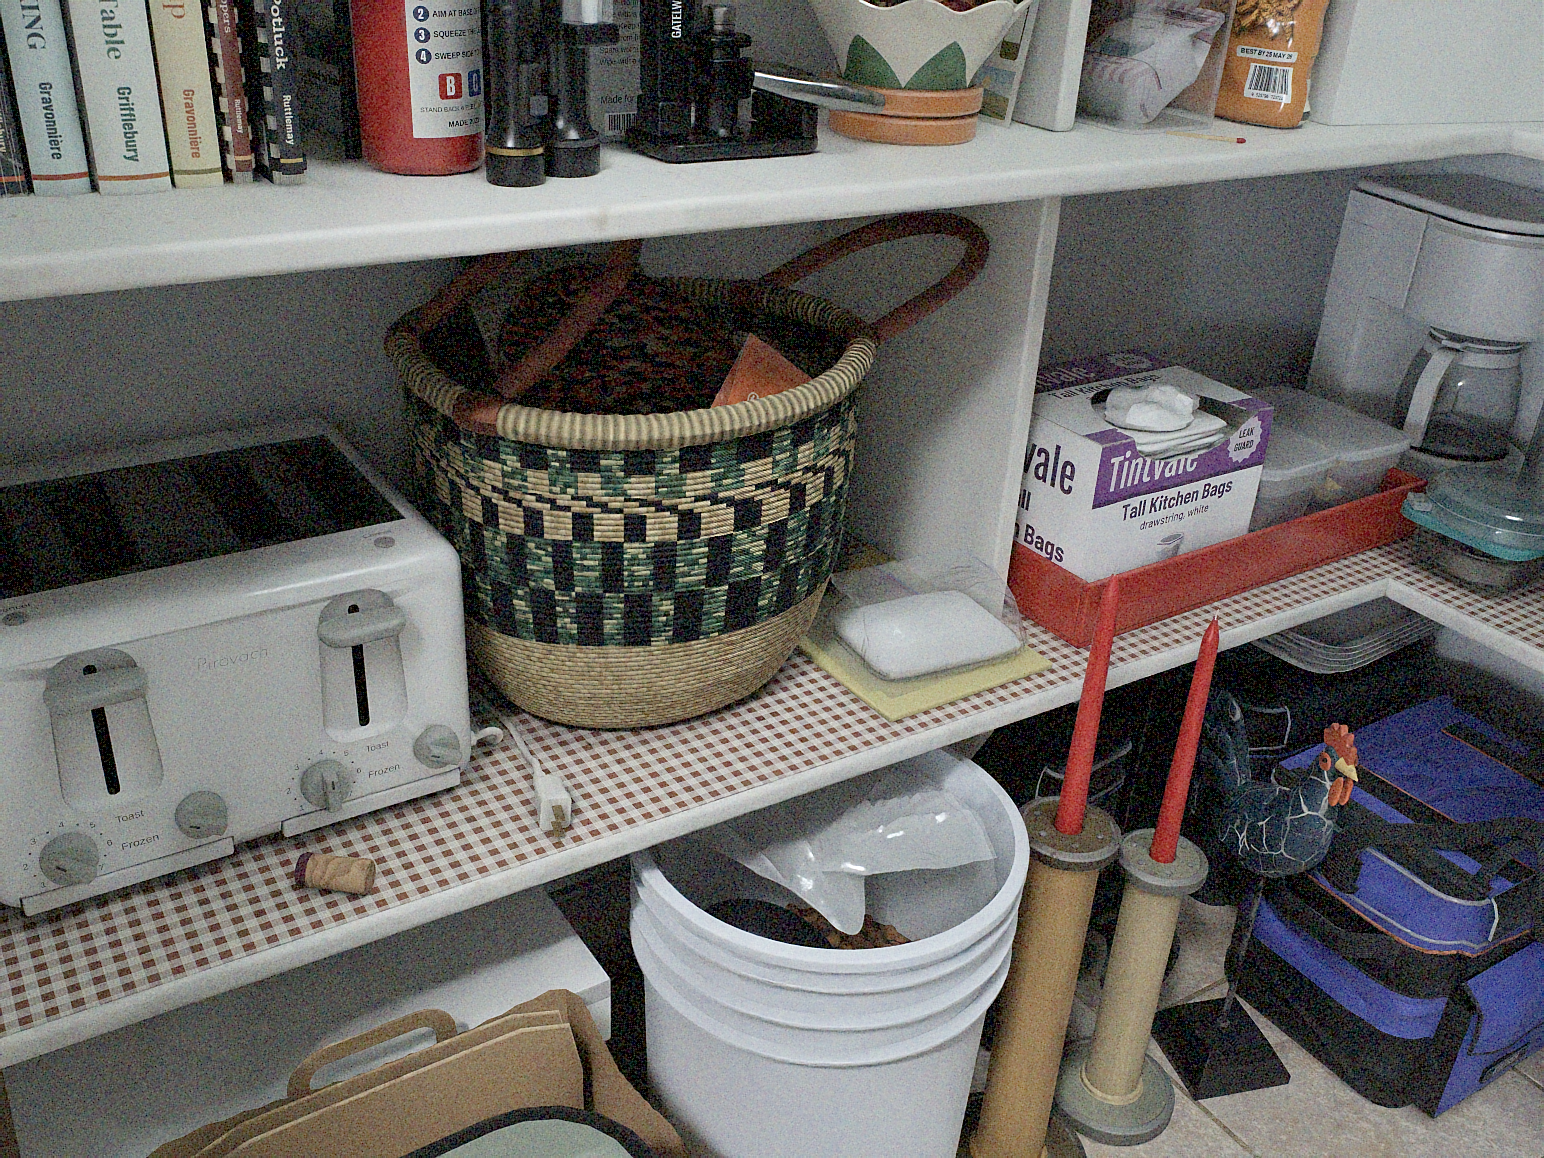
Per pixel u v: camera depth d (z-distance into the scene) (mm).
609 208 758
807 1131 1038
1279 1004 1494
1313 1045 1469
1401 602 1347
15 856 808
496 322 1014
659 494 906
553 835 938
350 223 695
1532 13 1160
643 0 844
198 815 847
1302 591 1318
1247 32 1090
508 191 774
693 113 1021
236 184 754
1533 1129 1409
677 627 967
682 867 1174
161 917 849
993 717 1108
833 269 1307
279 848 911
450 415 891
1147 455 1184
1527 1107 1434
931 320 1202
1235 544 1265
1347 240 1553
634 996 1503
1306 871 1422
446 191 766
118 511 903
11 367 988
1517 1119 1419
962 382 1185
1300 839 1275
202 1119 917
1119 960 1316
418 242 707
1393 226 1489
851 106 892
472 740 986
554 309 1041
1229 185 1587
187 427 1072
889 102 943
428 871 899
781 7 1193
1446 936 1314
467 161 801
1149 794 1704
